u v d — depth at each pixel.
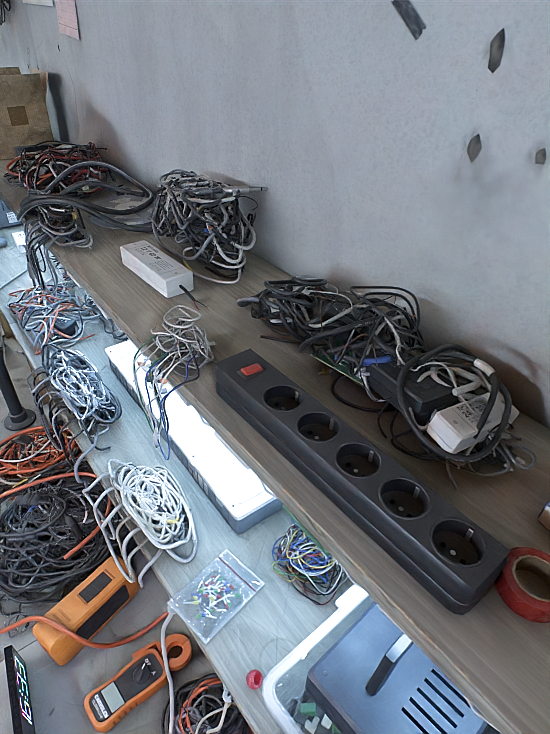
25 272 1.506
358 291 0.692
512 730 0.298
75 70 1.244
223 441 0.522
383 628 0.501
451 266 0.552
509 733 0.302
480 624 0.348
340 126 0.608
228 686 0.598
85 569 0.941
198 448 0.849
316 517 0.419
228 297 0.734
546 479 0.462
